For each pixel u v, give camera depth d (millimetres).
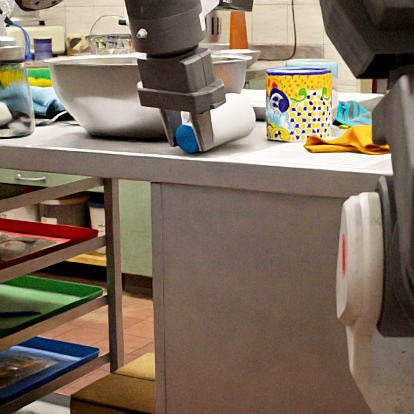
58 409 2187
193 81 1188
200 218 1250
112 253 2072
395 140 603
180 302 1286
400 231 579
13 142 1387
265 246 1211
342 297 704
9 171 3872
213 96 1193
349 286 655
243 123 1301
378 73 745
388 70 747
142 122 1371
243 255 1229
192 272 1270
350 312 675
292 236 1191
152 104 1237
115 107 1355
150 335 3298
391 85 681
